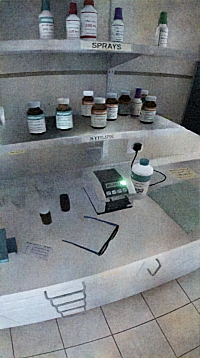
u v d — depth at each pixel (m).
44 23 0.398
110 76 0.642
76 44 0.353
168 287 1.217
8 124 0.593
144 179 0.703
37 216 0.699
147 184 0.731
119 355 0.840
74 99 0.672
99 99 0.496
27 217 0.693
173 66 0.690
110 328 0.987
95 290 0.728
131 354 0.842
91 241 0.609
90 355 0.842
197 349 0.834
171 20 0.558
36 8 0.439
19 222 0.670
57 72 0.590
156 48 0.402
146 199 0.793
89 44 0.359
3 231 0.622
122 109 0.665
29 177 0.824
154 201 0.783
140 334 0.947
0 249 0.560
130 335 0.944
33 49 0.336
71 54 0.564
